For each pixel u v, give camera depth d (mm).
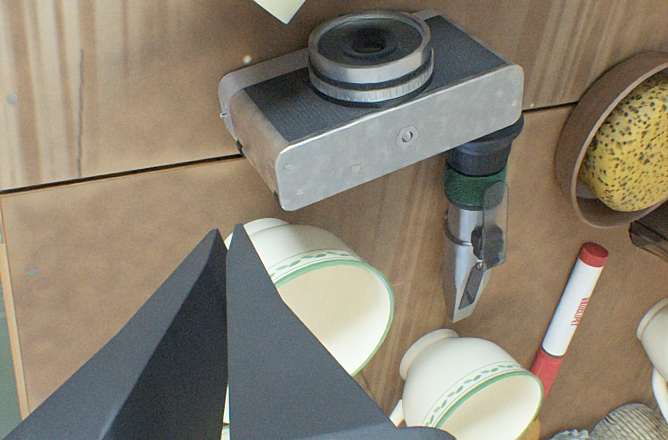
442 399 461
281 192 299
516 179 465
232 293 144
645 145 440
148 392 128
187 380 143
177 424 137
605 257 526
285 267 337
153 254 371
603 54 439
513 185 466
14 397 984
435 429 101
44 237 339
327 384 112
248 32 329
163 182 351
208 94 337
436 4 367
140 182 346
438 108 311
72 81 306
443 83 311
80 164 327
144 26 307
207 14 316
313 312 409
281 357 121
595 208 493
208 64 329
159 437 130
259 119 305
